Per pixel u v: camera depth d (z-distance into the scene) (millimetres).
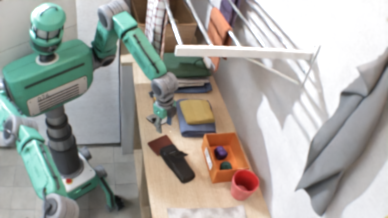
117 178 2172
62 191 708
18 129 809
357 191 677
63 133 1452
